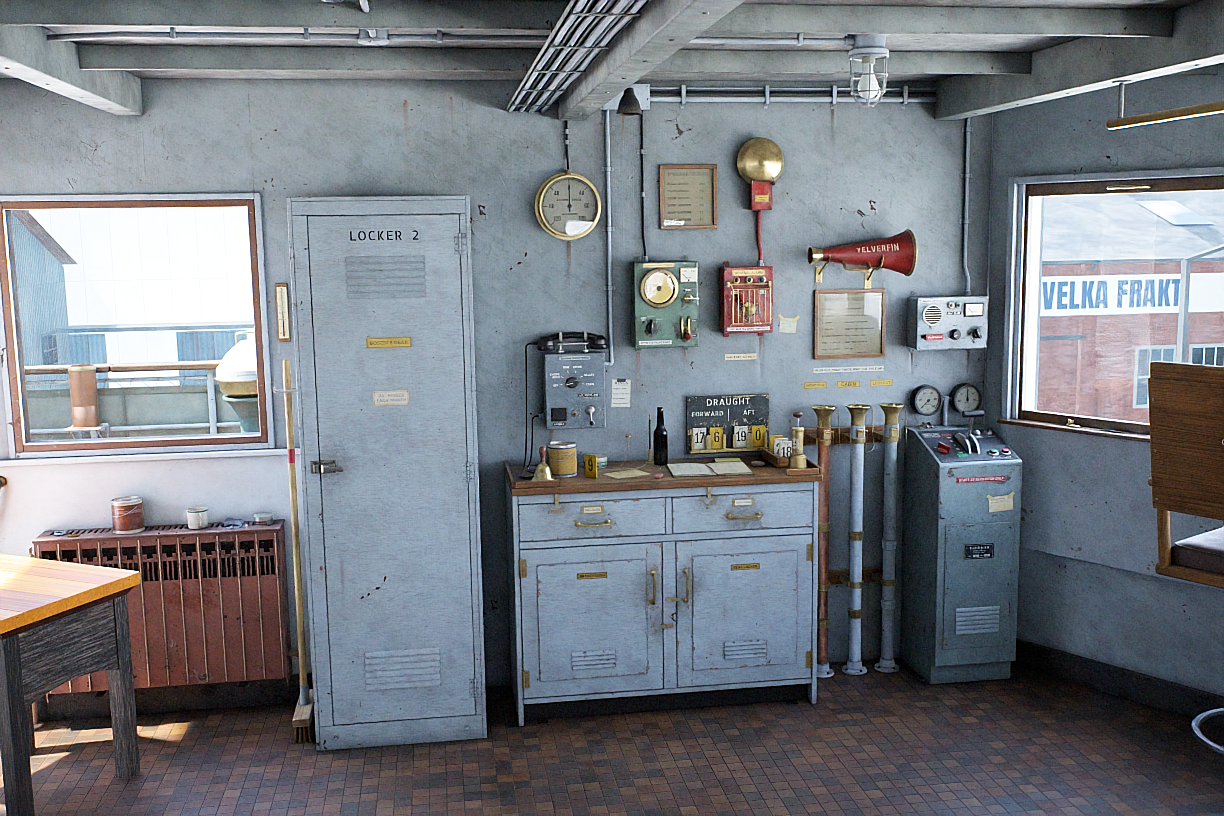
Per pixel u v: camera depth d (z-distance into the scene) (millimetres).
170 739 4380
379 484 4162
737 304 4690
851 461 4823
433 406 4153
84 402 6440
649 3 2654
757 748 4229
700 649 4507
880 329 4879
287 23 2899
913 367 4928
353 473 4143
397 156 4497
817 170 4751
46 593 3757
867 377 4904
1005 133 4795
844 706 4589
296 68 3653
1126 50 3463
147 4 2845
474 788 3957
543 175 4590
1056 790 3882
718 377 4807
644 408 4779
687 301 4626
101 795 3947
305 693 4433
